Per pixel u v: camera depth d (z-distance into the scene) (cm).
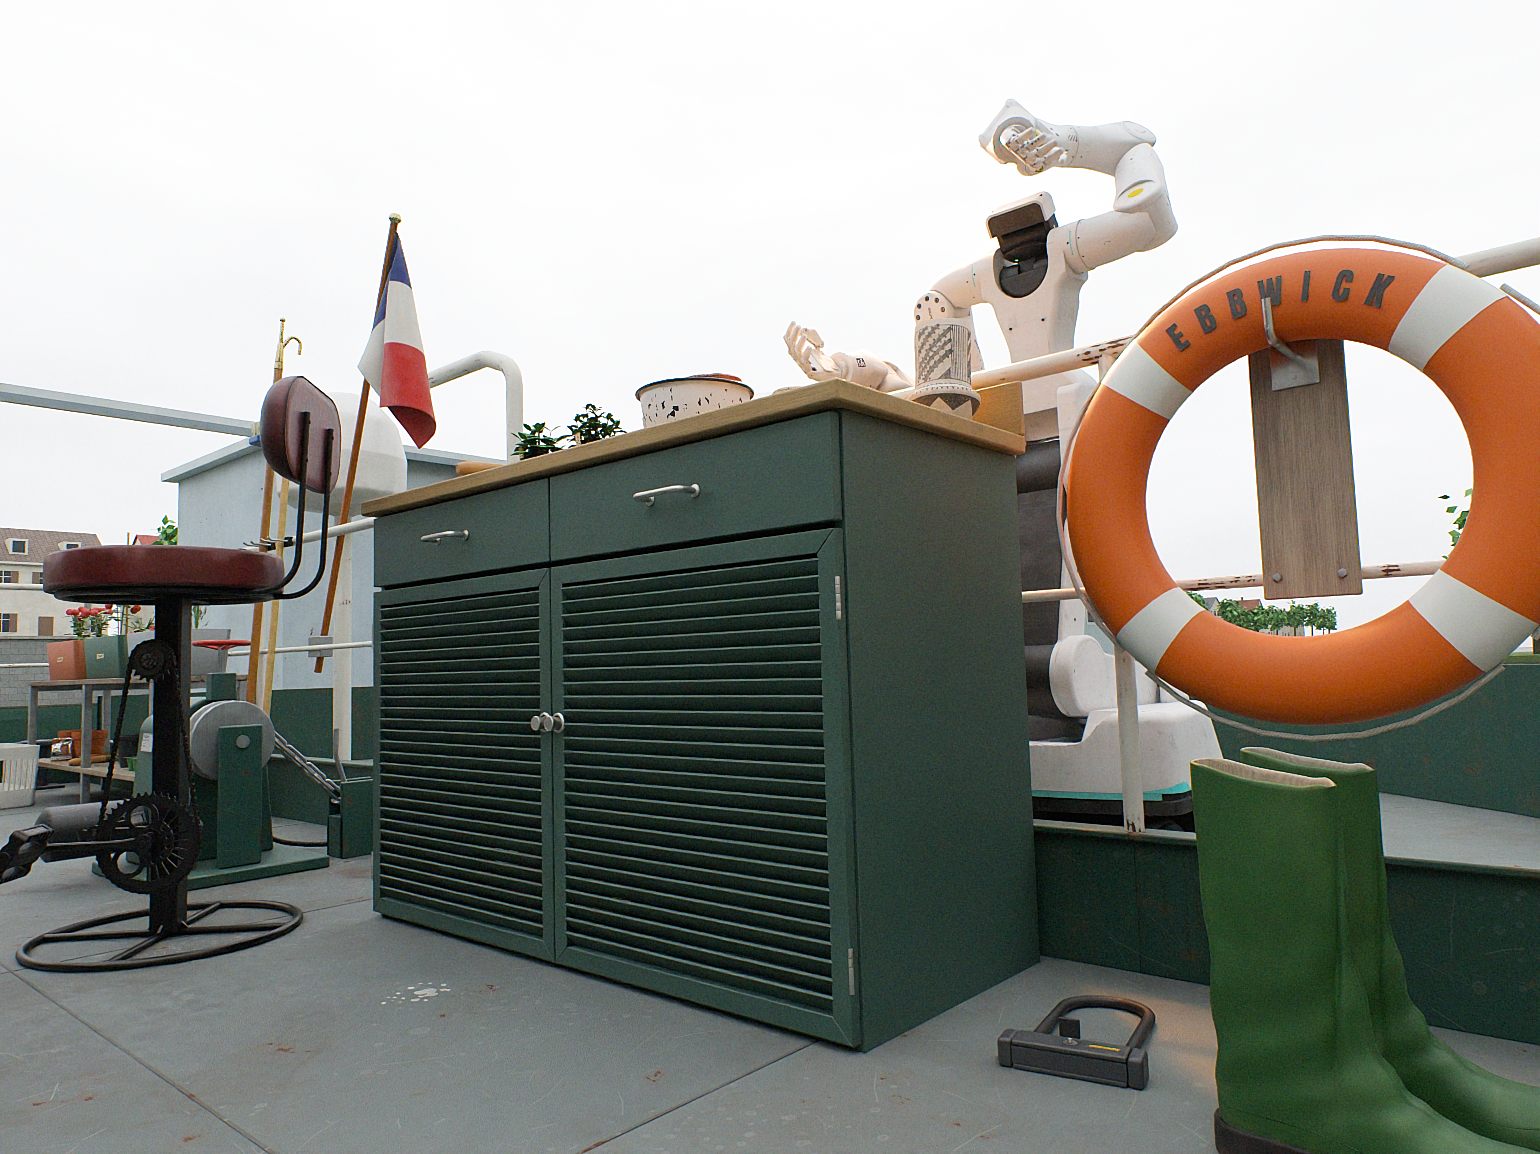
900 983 131.2
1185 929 148.5
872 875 128.4
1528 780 280.8
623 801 153.6
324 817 329.7
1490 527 116.5
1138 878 153.3
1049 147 171.9
